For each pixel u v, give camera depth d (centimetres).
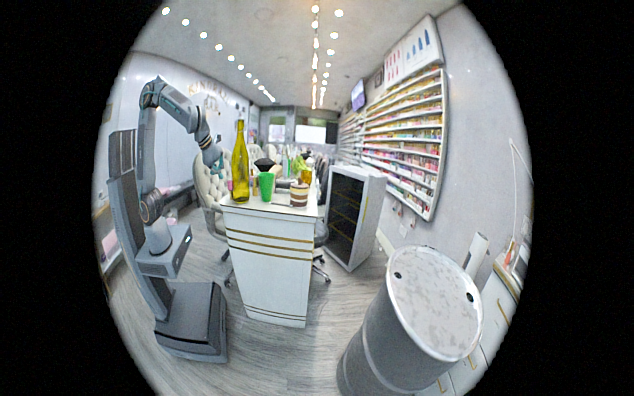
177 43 56.8
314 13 91.2
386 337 25.8
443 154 74.2
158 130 107.8
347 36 125.3
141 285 20.9
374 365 26.4
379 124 196.2
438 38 40.5
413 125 110.3
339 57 182.0
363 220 117.5
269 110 575.9
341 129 494.1
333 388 44.8
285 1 70.8
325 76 263.6
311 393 42.1
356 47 144.7
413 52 79.3
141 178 22.3
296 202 59.4
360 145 270.4
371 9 67.3
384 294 33.7
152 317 33.1
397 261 42.7
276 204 59.5
